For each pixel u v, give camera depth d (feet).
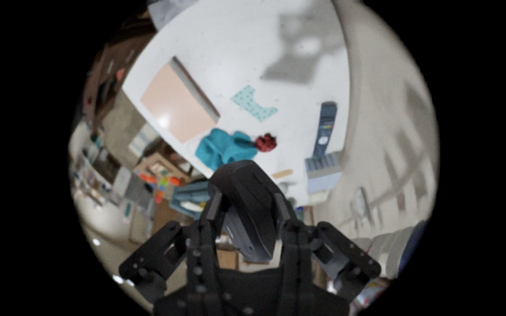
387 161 0.490
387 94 0.333
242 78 0.758
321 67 0.637
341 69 0.606
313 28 0.415
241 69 0.705
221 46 0.563
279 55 0.616
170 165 3.558
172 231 0.172
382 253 0.172
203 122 0.938
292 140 1.216
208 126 0.972
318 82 0.734
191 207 6.390
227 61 0.653
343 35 0.409
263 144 1.163
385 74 0.270
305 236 0.183
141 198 5.629
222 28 0.458
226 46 0.567
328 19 0.317
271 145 1.168
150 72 0.592
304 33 0.462
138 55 1.585
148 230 11.922
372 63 0.330
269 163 1.522
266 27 0.462
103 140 4.119
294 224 0.212
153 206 12.395
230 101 0.903
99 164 4.462
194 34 0.458
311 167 1.332
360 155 0.915
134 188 5.666
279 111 0.967
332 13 0.260
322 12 0.284
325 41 0.470
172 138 1.196
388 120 0.405
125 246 4.451
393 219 0.352
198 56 0.598
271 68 0.695
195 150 1.354
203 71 0.694
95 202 2.935
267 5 0.323
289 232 0.198
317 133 1.046
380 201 0.574
